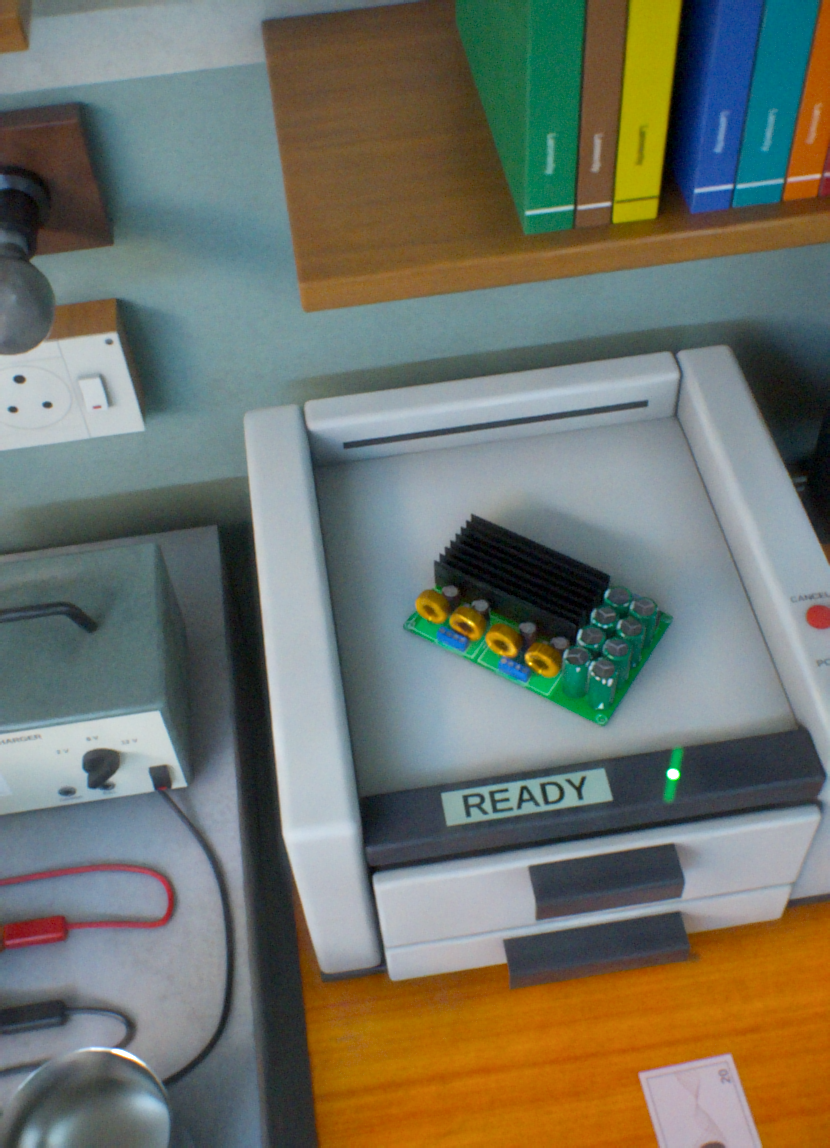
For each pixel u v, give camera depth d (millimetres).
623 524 949
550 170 645
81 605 955
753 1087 876
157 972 903
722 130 642
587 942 879
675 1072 883
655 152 646
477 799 800
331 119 748
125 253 941
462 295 1016
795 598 848
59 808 987
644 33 596
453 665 880
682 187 687
